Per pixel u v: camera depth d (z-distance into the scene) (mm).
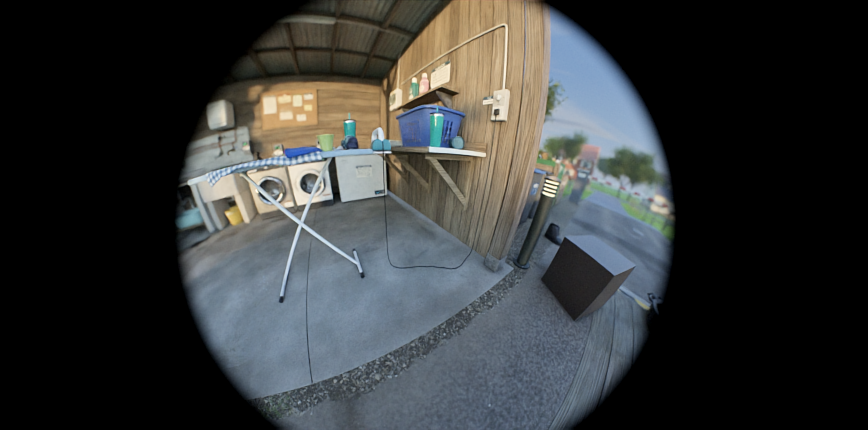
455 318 826
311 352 550
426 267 1214
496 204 1054
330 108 2095
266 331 561
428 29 1026
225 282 727
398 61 1653
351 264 1178
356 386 467
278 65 1276
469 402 433
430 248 1450
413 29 1250
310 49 1208
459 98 1062
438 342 694
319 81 1793
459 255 1371
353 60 1752
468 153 926
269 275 923
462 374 546
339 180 2238
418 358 616
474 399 443
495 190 1034
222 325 463
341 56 1583
